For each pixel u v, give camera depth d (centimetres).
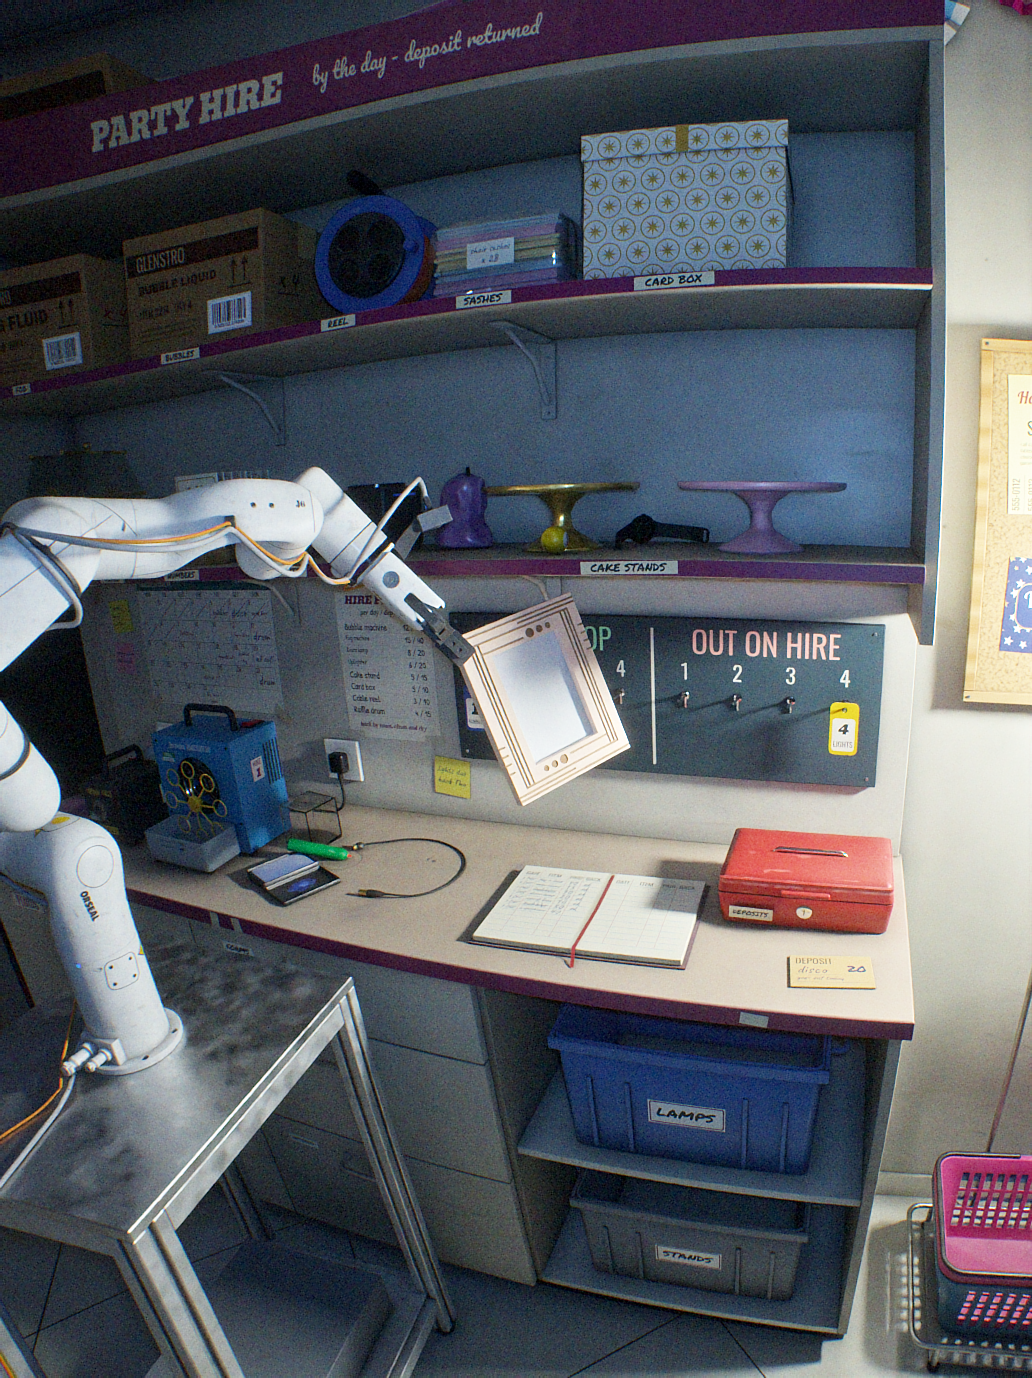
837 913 105.9
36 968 129.7
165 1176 61.6
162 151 92.5
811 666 121.0
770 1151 108.2
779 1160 107.7
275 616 139.7
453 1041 105.7
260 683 144.9
